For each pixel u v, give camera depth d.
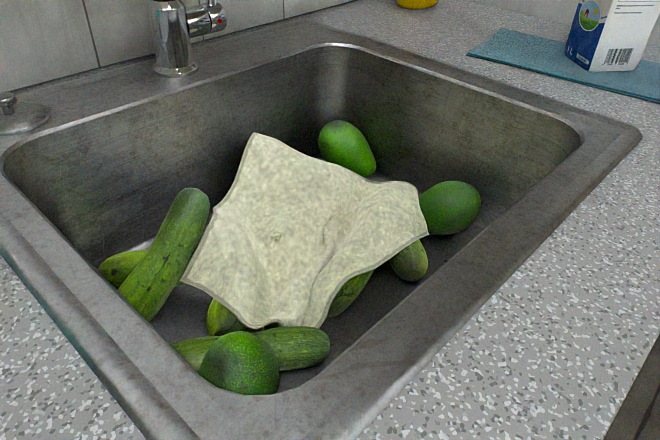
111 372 0.271
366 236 0.544
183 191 0.488
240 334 0.391
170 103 0.564
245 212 0.598
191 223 0.480
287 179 0.611
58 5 0.542
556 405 0.269
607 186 0.440
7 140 0.462
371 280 0.578
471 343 0.299
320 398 0.264
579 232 0.387
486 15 0.844
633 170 0.463
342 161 0.715
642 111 0.565
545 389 0.276
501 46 0.713
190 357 0.434
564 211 0.402
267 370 0.381
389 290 0.566
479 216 0.661
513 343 0.301
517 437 0.254
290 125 0.719
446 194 0.603
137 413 0.253
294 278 0.526
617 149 0.485
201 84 0.584
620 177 0.453
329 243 0.556
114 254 0.587
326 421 0.254
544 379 0.281
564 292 0.336
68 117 0.502
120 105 0.527
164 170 0.592
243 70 0.621
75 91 0.550
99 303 0.311
